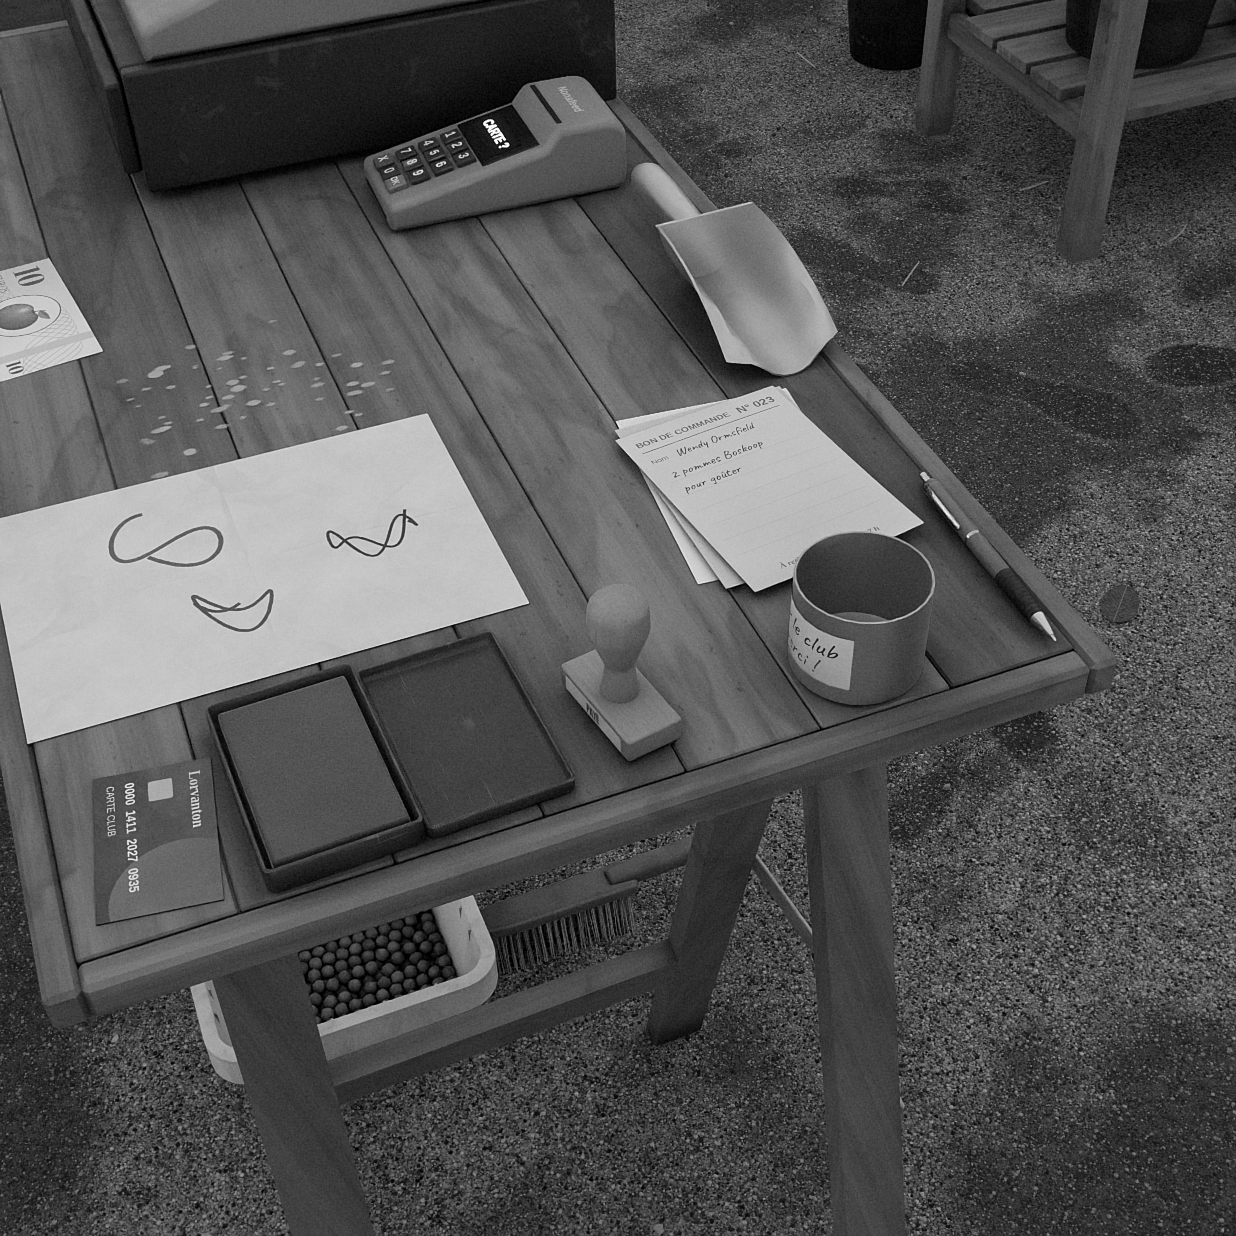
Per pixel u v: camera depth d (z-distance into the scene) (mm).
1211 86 2422
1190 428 2209
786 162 2754
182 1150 1480
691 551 889
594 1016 1571
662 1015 1486
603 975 1368
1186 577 1993
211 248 1126
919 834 1722
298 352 1034
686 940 1347
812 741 789
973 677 818
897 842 1715
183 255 1120
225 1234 1422
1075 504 2101
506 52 1195
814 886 1019
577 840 755
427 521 911
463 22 1169
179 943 712
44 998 695
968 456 2176
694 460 937
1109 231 2575
